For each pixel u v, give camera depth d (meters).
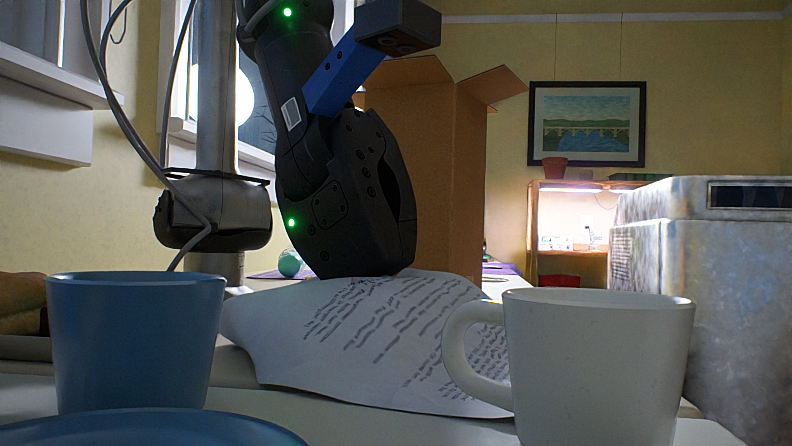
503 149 3.952
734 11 3.799
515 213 3.931
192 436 0.214
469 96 0.768
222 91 0.669
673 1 3.846
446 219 0.722
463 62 4.001
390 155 0.451
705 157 3.795
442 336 0.287
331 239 0.424
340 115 0.434
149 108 0.911
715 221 1.180
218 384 0.348
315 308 0.369
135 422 0.222
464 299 0.432
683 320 0.220
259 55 0.484
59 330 0.244
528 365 0.232
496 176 3.953
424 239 0.734
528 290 0.276
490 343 0.408
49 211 0.702
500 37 3.976
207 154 0.659
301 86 0.452
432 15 0.387
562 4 3.932
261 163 1.299
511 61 3.962
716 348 1.171
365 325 0.362
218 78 0.669
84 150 0.739
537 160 3.905
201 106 0.668
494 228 3.945
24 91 0.638
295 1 0.480
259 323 0.372
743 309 1.158
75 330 0.240
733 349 1.161
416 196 0.740
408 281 0.412
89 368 0.240
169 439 0.214
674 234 1.213
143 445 0.212
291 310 0.371
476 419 0.284
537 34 3.946
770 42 3.767
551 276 3.647
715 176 1.210
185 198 0.619
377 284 0.394
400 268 0.429
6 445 0.195
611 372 0.214
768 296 1.147
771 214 1.177
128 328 0.240
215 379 0.350
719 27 3.807
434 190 0.730
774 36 3.765
